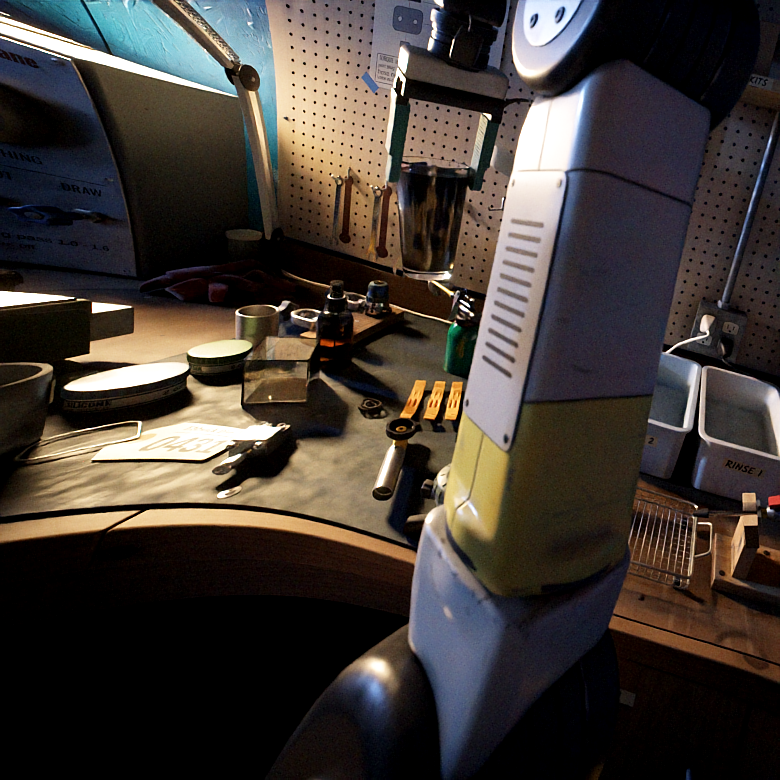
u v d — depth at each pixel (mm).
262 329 806
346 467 628
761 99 815
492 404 219
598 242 205
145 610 1109
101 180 937
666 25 203
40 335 707
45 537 546
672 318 1037
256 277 1026
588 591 224
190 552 547
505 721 203
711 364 1053
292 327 917
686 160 235
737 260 960
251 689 1010
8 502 576
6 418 607
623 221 213
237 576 594
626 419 232
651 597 564
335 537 537
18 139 918
